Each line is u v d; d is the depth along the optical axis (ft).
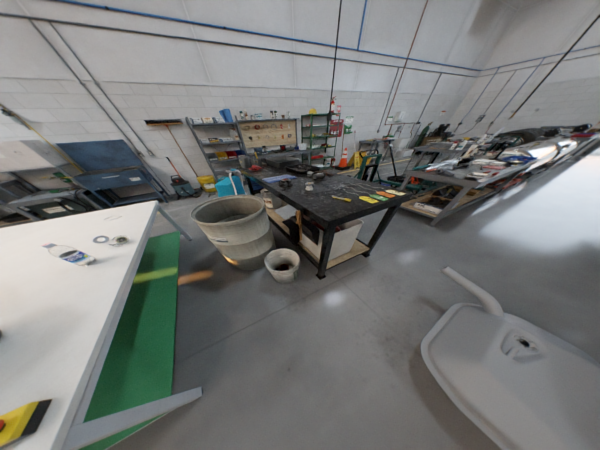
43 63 6.637
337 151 17.004
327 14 9.489
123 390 2.455
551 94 15.784
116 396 2.402
